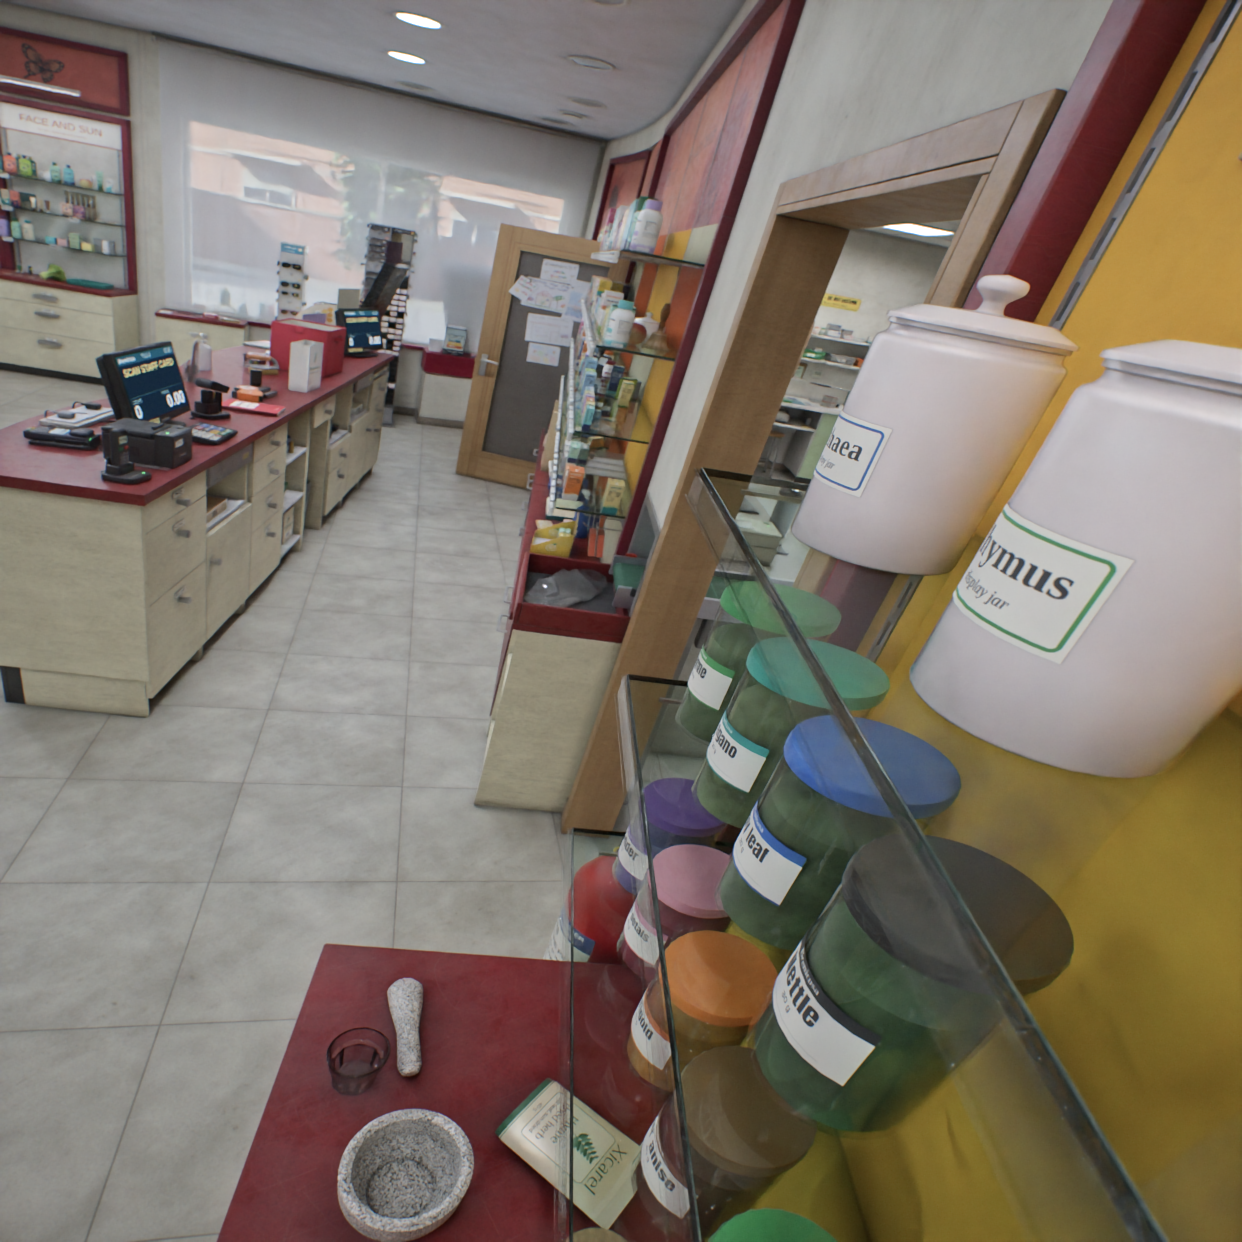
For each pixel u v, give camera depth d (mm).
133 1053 1692
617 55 3881
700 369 2085
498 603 4102
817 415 7672
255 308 6858
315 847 2324
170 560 2584
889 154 1054
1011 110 762
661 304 3268
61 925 1943
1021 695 298
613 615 2239
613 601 2306
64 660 2571
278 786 2536
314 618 3605
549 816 2634
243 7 4383
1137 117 553
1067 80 703
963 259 790
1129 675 278
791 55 1854
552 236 5175
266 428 3143
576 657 2312
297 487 4057
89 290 6251
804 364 7824
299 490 4067
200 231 6447
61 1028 1714
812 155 1478
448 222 6794
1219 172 475
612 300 2861
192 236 6455
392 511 5107
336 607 3742
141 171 6190
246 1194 802
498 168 6640
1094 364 546
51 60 5771
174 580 2652
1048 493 285
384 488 5512
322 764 2674
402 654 3446
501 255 5301
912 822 256
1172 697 281
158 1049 1709
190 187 6262
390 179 6520
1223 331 446
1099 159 567
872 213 1277
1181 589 260
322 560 4209
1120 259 544
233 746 2679
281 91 6036
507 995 1066
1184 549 255
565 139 6622
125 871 2125
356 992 1031
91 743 2568
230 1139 1573
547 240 5194
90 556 2370
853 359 7617
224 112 6036
